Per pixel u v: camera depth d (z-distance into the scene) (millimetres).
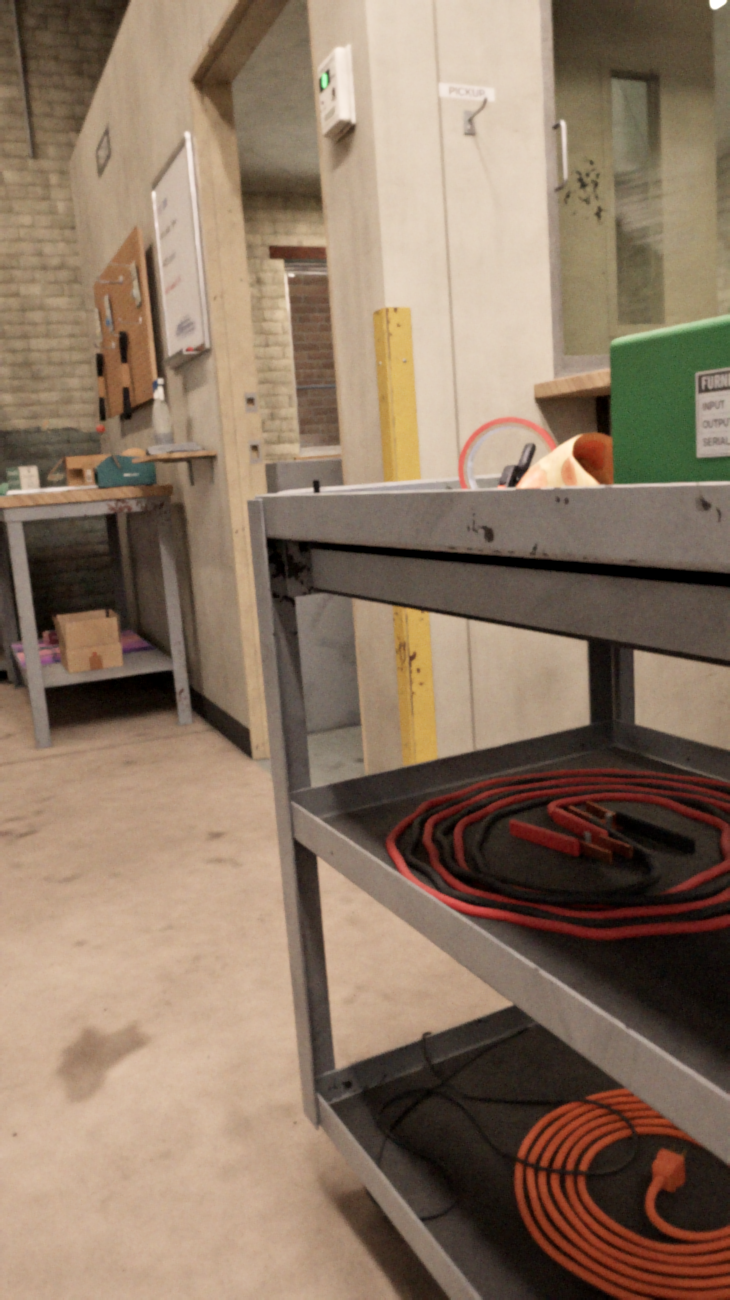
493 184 1910
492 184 1909
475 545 691
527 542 636
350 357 2040
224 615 3295
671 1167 1018
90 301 4932
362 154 1858
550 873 951
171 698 4197
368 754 2252
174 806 2786
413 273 1869
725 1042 660
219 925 2019
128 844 2514
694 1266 923
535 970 701
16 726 3887
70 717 3977
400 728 2063
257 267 5445
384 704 2125
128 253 3675
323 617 3434
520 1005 726
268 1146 1338
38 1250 1179
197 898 2158
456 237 1894
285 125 4389
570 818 1048
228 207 2920
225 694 3432
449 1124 1151
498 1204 1020
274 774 1117
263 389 5554
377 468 1991
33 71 4868
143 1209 1236
